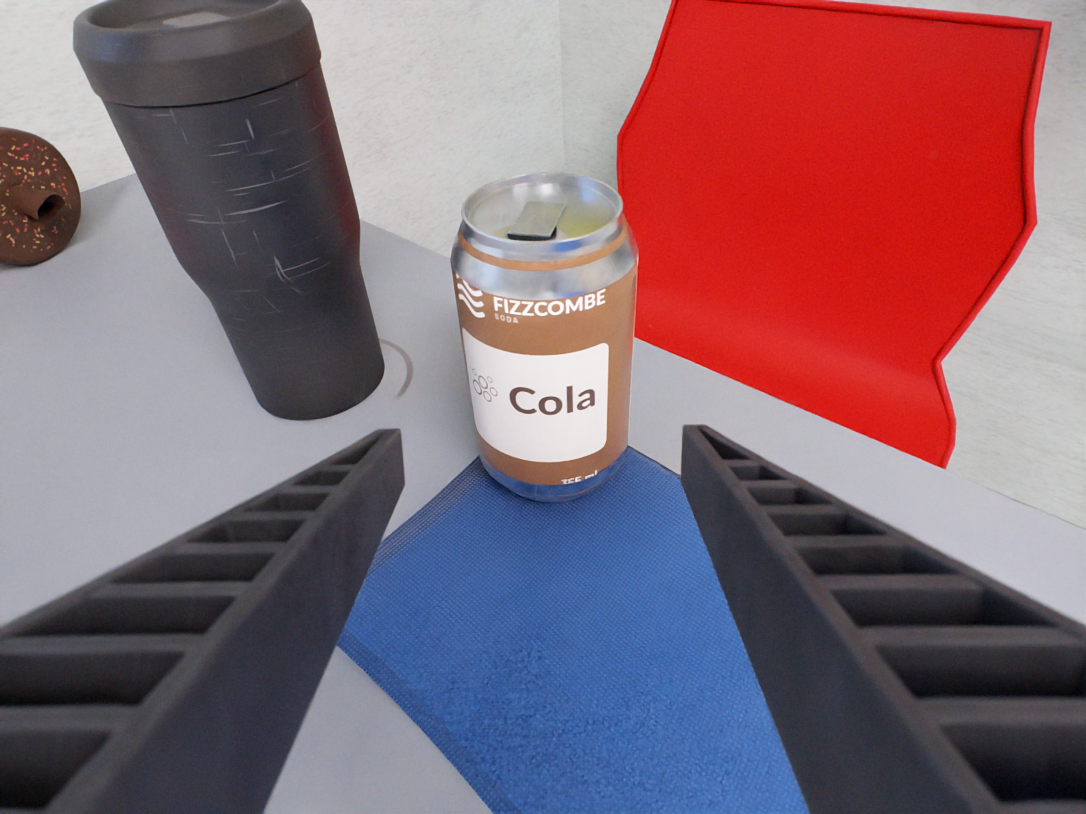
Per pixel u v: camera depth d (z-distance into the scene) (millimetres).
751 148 751
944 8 688
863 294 745
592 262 221
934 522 281
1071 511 881
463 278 232
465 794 215
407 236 925
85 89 591
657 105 772
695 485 112
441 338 391
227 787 58
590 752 220
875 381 743
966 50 601
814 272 772
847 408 739
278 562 71
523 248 216
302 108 260
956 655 56
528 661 243
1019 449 881
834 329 772
